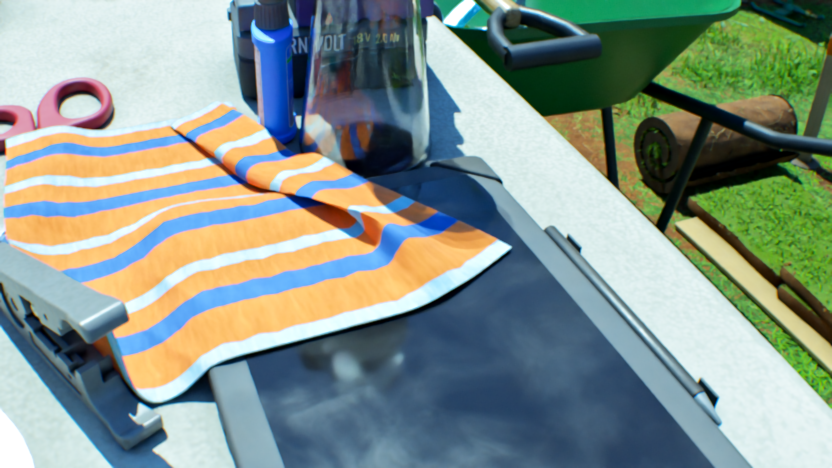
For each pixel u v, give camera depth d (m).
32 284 0.275
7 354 0.302
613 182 1.592
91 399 0.277
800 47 2.658
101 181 0.405
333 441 0.262
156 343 0.310
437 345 0.302
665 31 1.186
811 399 0.299
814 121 1.898
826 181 1.901
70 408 0.282
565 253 0.358
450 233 0.357
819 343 1.388
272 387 0.280
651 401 0.281
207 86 0.504
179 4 0.627
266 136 0.434
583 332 0.310
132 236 0.360
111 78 0.511
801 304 1.436
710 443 0.266
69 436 0.271
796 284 1.450
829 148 1.060
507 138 0.461
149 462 0.265
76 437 0.271
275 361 0.291
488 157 0.443
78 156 0.416
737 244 1.606
